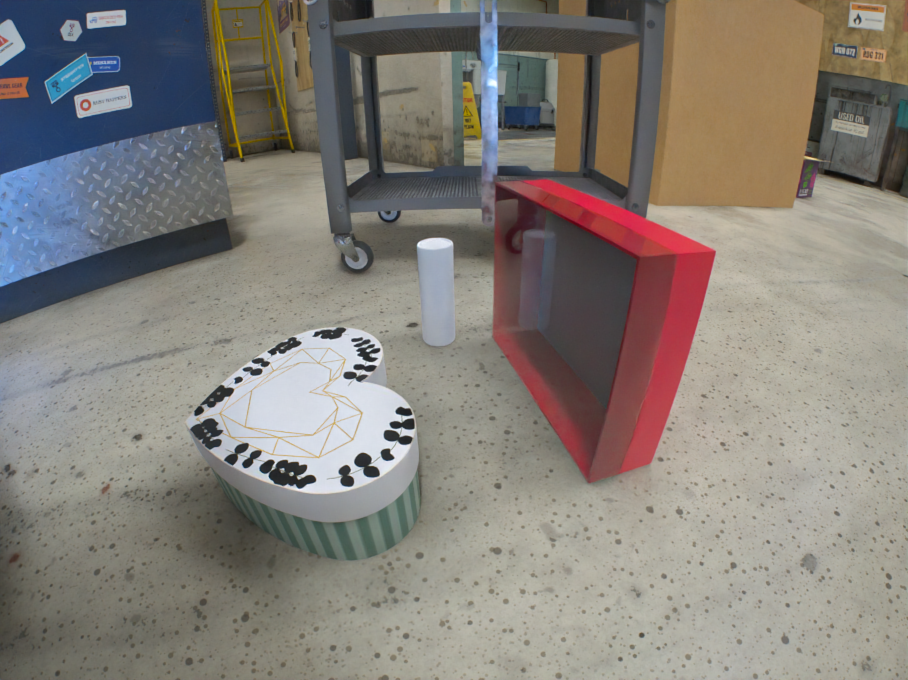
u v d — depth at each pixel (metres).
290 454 0.304
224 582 0.297
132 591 0.276
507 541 0.340
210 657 0.240
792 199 1.591
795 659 0.210
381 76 2.354
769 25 1.151
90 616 0.247
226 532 0.342
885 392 0.460
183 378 0.559
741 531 0.319
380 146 1.112
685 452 0.414
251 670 0.236
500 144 3.585
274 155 3.928
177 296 0.829
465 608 0.287
